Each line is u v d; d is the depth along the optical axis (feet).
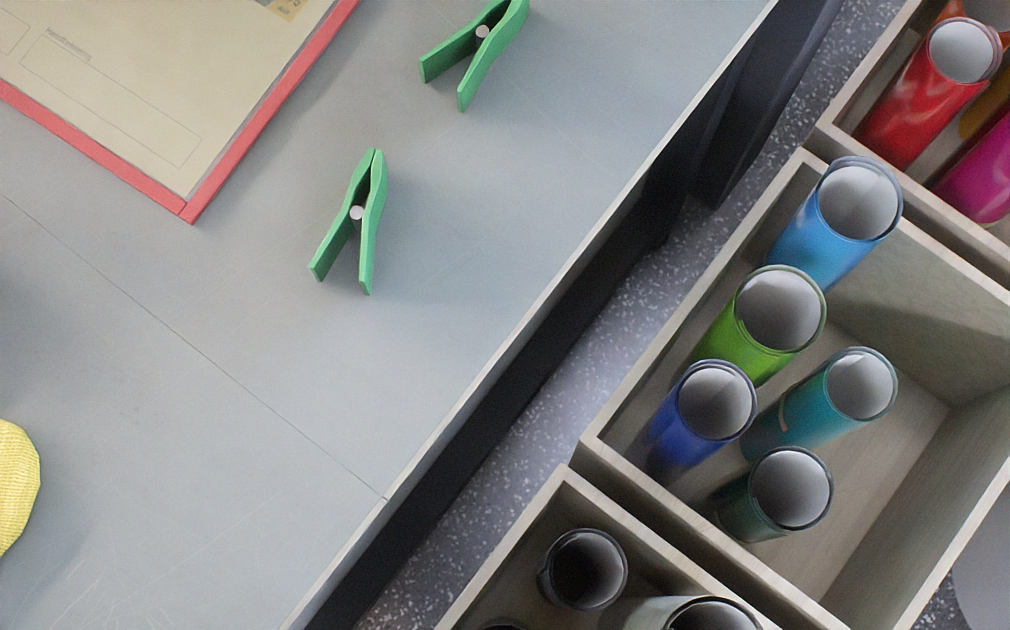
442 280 2.182
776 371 3.823
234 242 2.202
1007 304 3.906
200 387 2.141
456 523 4.927
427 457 4.223
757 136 4.430
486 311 2.168
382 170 2.141
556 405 5.034
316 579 2.063
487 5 2.198
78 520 2.090
